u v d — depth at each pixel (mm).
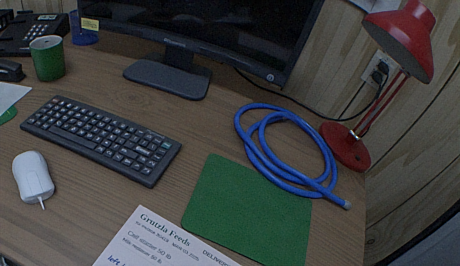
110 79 579
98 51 634
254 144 482
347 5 325
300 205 462
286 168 477
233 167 484
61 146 487
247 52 443
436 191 539
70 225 432
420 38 125
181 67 588
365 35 363
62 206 444
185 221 437
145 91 564
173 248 422
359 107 550
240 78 614
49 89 561
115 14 479
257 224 441
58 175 467
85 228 431
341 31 402
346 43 422
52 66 535
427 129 428
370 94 494
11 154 484
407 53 195
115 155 461
